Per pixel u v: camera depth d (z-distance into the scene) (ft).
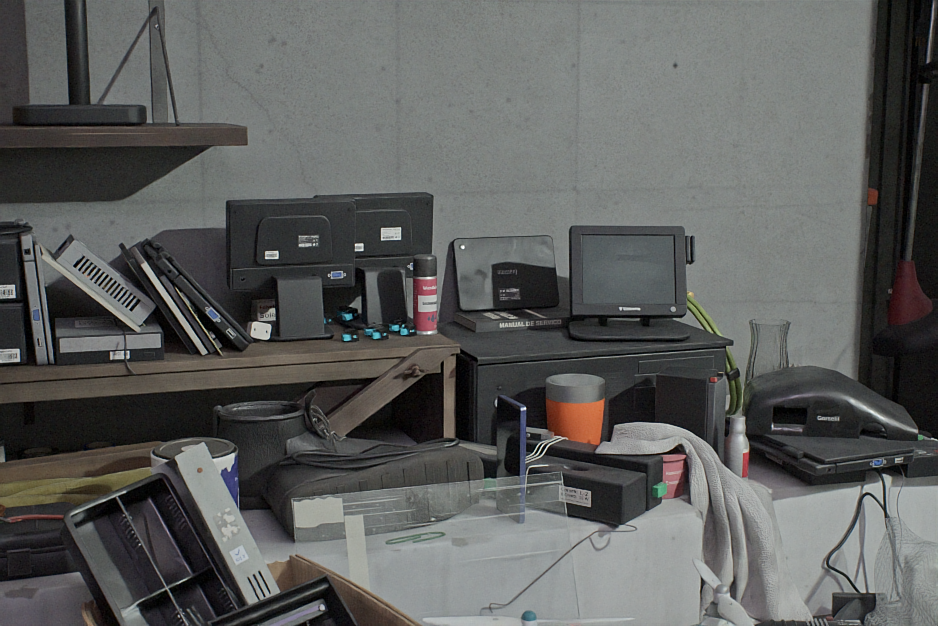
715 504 6.307
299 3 7.199
